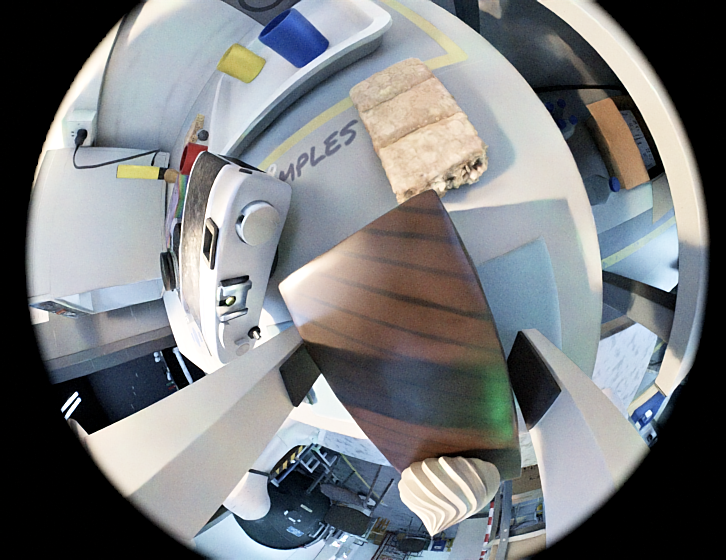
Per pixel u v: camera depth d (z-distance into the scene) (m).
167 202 0.308
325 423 0.124
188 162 0.113
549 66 0.261
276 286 0.121
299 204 0.105
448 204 0.074
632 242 0.337
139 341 0.361
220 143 0.127
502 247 0.066
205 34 0.101
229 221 0.057
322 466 1.603
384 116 0.064
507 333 0.065
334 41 0.080
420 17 0.057
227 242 0.061
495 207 0.066
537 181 0.056
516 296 0.063
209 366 0.256
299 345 0.054
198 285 0.074
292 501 0.870
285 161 0.108
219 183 0.057
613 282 0.128
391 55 0.071
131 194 0.206
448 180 0.064
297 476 1.372
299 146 0.102
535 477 0.295
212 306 0.068
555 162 0.050
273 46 0.064
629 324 0.110
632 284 0.088
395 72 0.059
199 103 0.211
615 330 0.131
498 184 0.064
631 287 0.087
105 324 0.228
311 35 0.066
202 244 0.066
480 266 0.070
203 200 0.063
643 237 0.277
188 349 0.351
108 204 0.145
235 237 0.063
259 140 0.119
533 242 0.059
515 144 0.057
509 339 0.065
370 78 0.064
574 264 0.052
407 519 1.213
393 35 0.068
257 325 0.101
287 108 0.105
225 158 0.075
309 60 0.085
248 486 0.145
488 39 0.241
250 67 0.102
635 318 0.069
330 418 0.117
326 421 0.123
